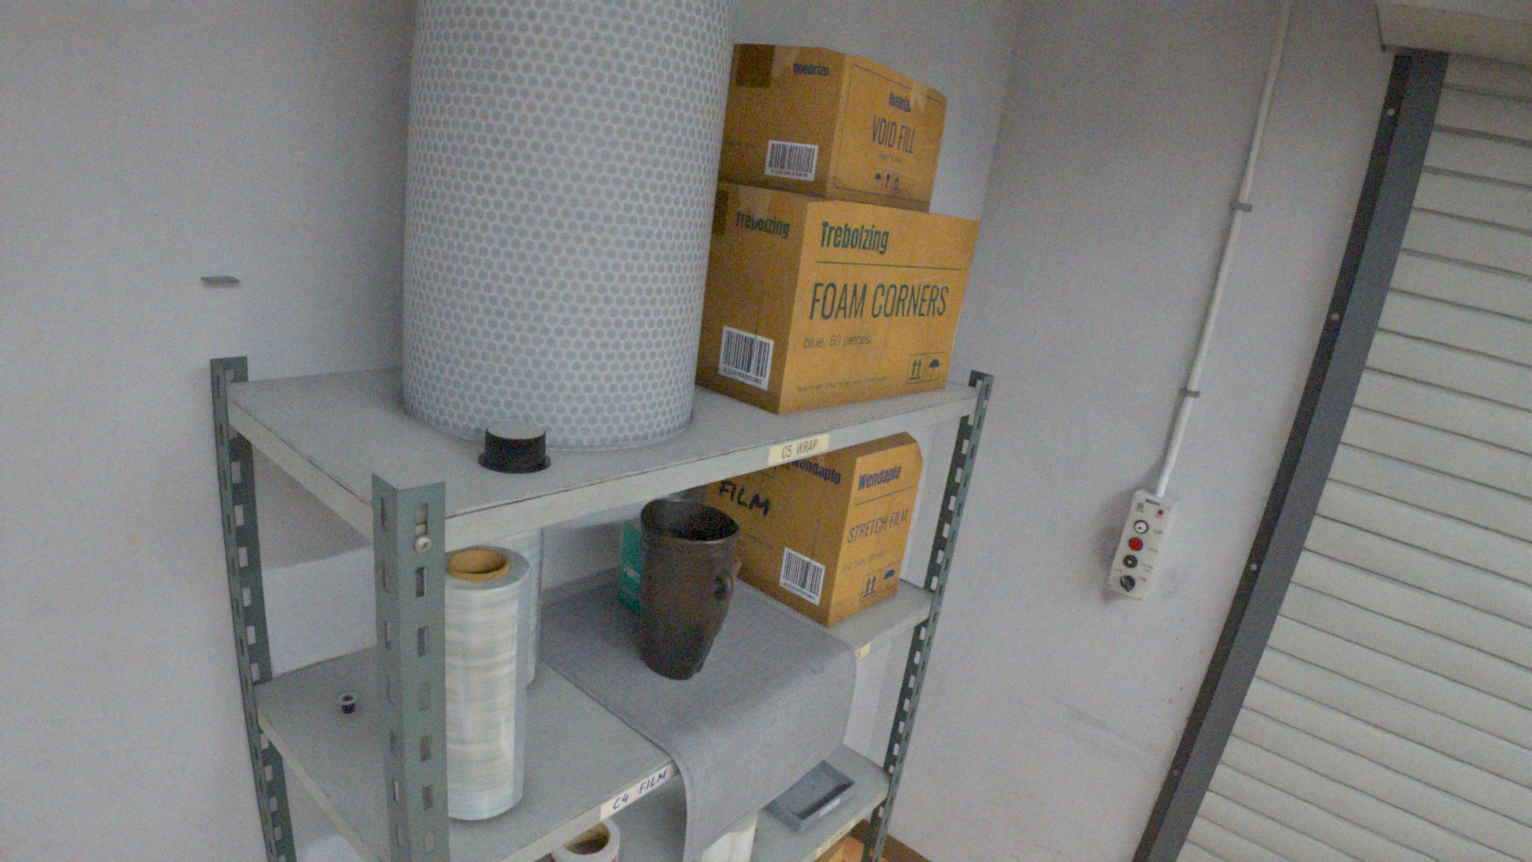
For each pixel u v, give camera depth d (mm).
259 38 733
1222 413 1717
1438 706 1484
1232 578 1755
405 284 790
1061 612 2022
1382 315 1456
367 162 857
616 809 849
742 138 964
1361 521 1534
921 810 2393
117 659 797
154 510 790
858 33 1420
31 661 727
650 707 978
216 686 893
